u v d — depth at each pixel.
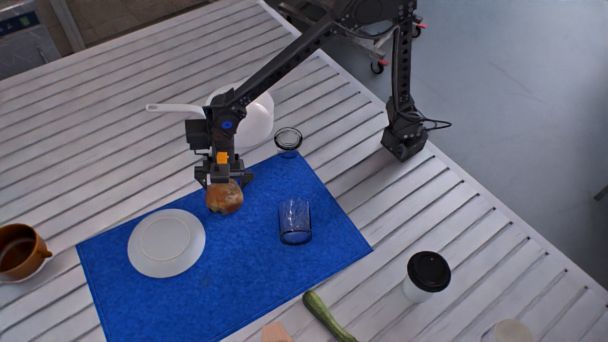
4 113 1.298
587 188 2.314
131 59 1.465
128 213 1.108
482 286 1.025
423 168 1.231
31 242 1.039
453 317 0.978
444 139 2.487
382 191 1.192
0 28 1.691
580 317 0.988
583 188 2.313
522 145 2.482
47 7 2.486
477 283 1.041
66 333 0.926
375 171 1.218
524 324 0.884
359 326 0.958
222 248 1.054
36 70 1.415
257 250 1.054
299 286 1.004
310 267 1.033
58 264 1.018
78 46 2.745
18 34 1.745
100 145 1.237
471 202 1.167
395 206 1.164
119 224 1.088
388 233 1.101
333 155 1.247
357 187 1.183
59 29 2.612
